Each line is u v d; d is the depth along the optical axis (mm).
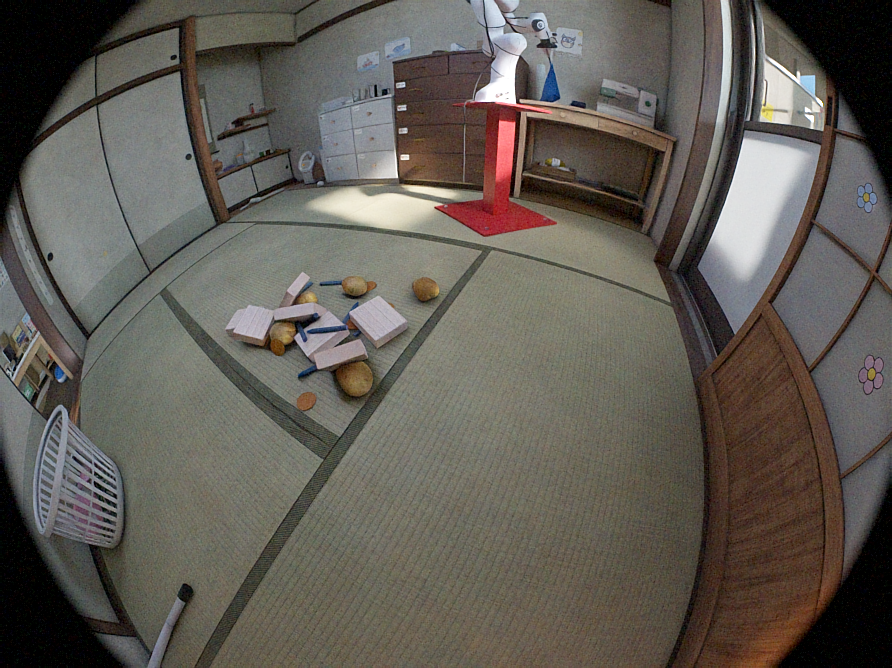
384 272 892
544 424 496
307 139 2235
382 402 536
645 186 1372
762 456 217
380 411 521
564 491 397
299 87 1711
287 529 333
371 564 311
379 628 229
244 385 550
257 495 368
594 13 579
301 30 1104
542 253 1000
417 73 1147
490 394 550
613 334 674
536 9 721
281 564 283
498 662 183
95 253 630
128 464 307
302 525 344
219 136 1633
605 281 873
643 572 256
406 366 603
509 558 321
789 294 219
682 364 586
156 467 340
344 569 299
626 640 164
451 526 365
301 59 1418
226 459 408
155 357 603
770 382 253
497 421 505
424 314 730
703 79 319
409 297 786
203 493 339
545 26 631
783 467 152
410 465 442
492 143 1011
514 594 275
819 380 120
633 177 1408
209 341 662
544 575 293
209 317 754
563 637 203
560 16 708
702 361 589
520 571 303
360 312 664
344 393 549
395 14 976
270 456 431
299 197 1935
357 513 374
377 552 328
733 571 137
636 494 369
